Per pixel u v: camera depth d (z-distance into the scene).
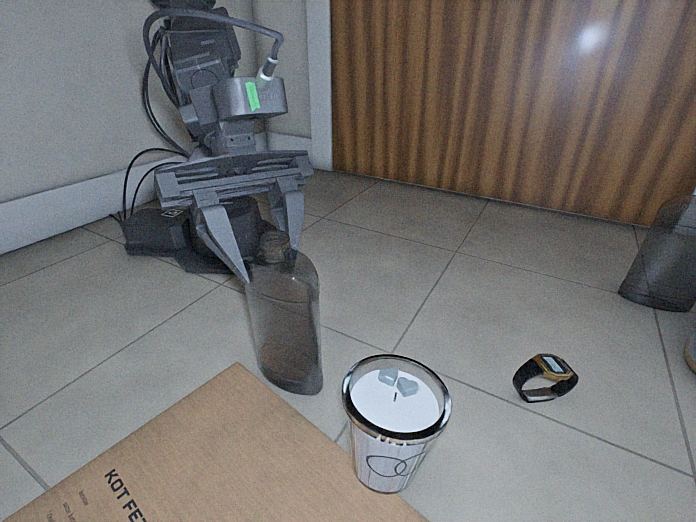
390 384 0.312
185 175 0.328
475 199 0.914
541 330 0.497
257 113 0.267
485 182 0.895
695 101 0.647
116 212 0.826
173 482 0.320
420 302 0.550
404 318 0.518
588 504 0.310
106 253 0.672
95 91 0.736
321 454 0.342
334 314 0.525
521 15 0.714
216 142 0.341
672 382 0.422
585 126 0.743
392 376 0.312
